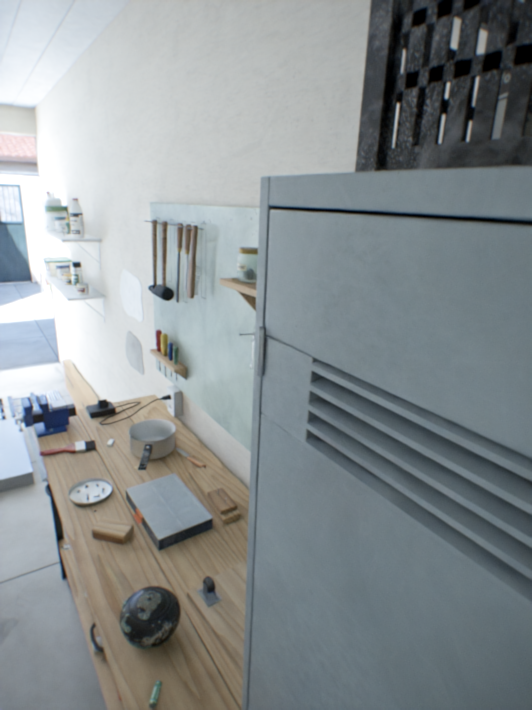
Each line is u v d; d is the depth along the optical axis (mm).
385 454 376
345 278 389
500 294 275
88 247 3171
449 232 298
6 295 8566
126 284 2505
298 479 498
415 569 369
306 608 524
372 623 426
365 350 381
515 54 325
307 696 553
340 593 462
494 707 321
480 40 698
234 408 1574
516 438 280
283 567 556
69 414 1955
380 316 361
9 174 9067
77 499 1487
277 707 631
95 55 2402
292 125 1115
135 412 1980
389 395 372
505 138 341
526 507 279
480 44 699
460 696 347
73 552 1272
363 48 894
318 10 980
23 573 2280
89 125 2698
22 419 1860
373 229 354
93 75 2485
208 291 1611
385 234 344
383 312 358
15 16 2088
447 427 324
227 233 1434
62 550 2158
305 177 413
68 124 3165
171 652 993
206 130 1487
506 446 287
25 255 9698
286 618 569
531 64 317
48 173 4123
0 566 2314
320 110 1024
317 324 430
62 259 3644
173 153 1733
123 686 916
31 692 1721
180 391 2017
